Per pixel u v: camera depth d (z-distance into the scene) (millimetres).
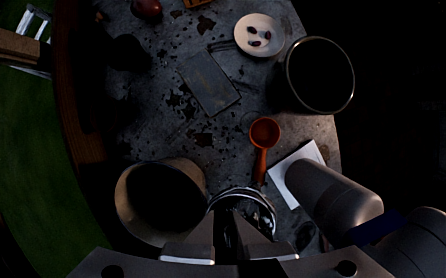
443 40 515
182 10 306
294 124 340
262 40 310
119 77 331
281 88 218
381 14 1015
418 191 1308
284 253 51
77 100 287
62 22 228
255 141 336
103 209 286
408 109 1164
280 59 212
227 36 315
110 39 301
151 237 268
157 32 315
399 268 59
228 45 319
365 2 1009
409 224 81
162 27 313
